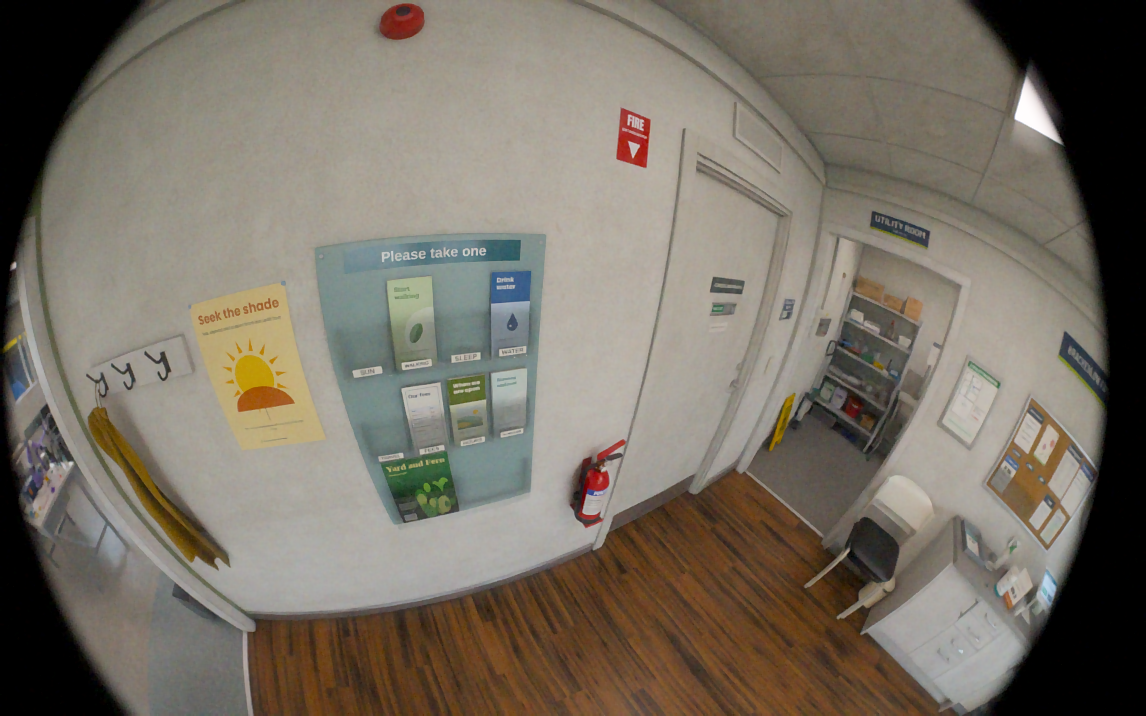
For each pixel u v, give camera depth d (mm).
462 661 954
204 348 378
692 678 868
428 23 312
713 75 620
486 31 374
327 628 881
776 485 2117
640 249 838
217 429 452
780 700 585
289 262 442
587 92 546
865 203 1018
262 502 590
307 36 199
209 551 478
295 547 707
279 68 212
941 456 710
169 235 226
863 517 1104
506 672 937
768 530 1704
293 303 481
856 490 1902
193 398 387
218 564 526
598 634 1159
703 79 626
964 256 473
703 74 616
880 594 783
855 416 2614
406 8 245
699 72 607
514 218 641
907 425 987
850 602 962
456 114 466
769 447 2598
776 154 912
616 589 1411
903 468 972
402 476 783
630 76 555
